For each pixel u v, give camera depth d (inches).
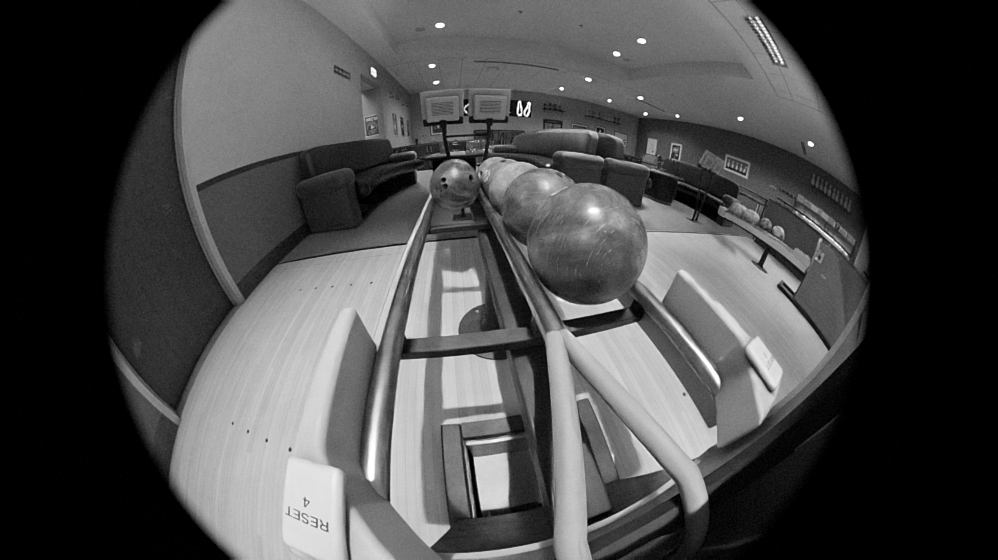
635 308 13.74
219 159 20.85
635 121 300.70
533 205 17.22
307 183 57.21
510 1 57.00
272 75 26.49
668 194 104.45
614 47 91.29
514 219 18.87
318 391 4.97
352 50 70.00
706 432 13.46
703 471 3.21
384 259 50.98
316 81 52.68
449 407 22.47
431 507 12.42
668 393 20.35
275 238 51.24
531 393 11.64
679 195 129.81
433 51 114.84
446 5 59.62
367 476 4.45
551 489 6.79
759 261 46.48
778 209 47.77
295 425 16.66
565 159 76.68
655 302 11.67
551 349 8.85
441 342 12.60
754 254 57.54
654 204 105.88
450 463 15.66
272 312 33.69
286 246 57.25
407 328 32.83
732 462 1.98
